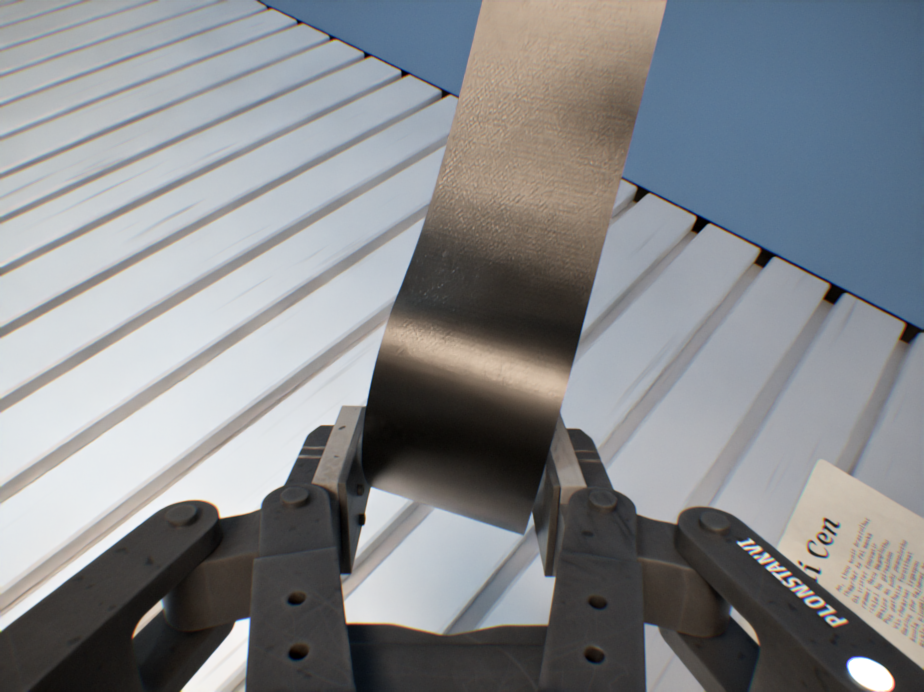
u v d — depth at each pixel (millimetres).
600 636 75
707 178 379
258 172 405
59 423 277
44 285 331
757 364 320
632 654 73
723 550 98
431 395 124
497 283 127
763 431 293
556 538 121
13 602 238
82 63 489
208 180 397
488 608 246
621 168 127
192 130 437
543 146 130
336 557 88
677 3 331
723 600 103
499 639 83
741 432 307
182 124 438
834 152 321
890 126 297
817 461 283
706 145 367
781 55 312
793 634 82
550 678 70
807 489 274
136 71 484
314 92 474
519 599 238
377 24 493
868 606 241
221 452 272
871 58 286
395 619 231
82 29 528
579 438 143
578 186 128
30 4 558
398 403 125
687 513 108
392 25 483
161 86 471
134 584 89
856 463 289
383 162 419
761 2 304
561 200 129
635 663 72
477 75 133
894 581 248
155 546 97
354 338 328
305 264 351
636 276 359
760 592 90
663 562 103
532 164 131
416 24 465
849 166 320
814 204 344
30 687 72
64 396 286
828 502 270
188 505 105
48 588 231
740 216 379
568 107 130
